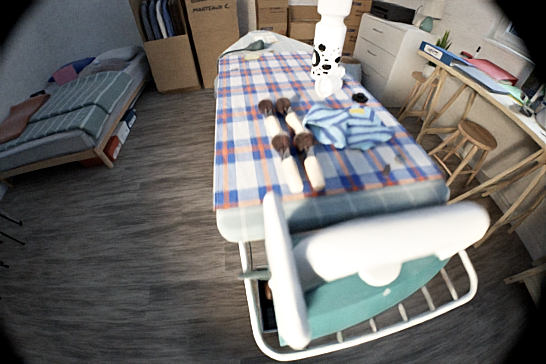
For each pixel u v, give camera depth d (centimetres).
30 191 139.9
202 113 195.8
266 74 52.3
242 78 51.0
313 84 47.9
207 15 169.2
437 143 161.9
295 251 12.3
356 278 16.4
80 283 95.4
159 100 220.0
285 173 27.6
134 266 102.8
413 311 84.2
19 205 130.5
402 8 147.3
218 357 77.3
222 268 102.5
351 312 15.3
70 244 110.1
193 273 100.9
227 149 33.2
